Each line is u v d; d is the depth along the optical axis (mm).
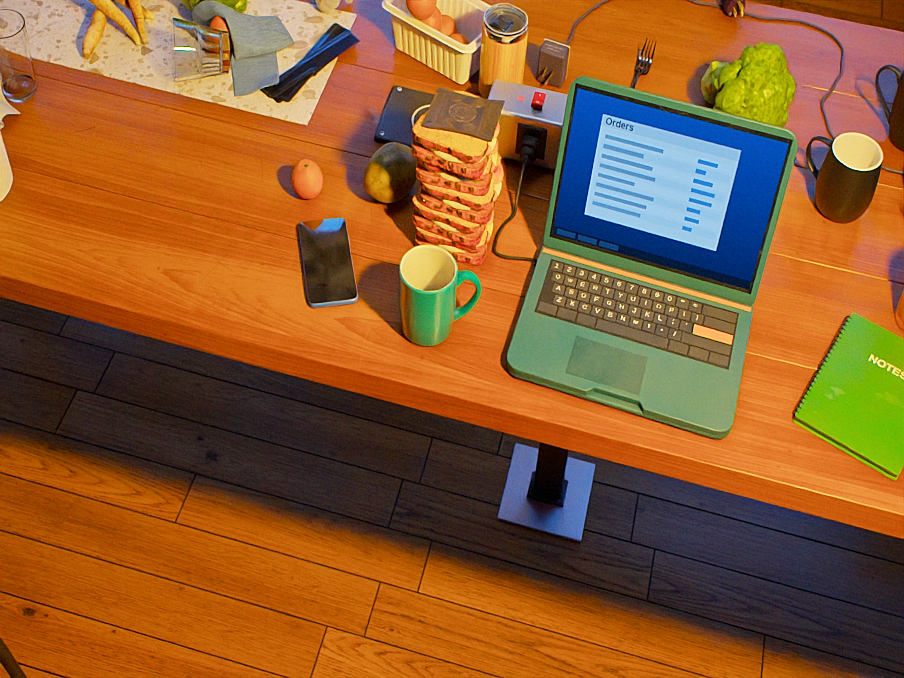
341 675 2175
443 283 1622
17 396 2508
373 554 2324
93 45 1930
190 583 2271
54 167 1785
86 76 1909
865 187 1730
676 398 1559
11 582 2256
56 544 2307
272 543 2329
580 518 2387
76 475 2401
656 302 1655
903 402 1580
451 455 2469
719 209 1610
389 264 1702
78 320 2635
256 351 1618
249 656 2189
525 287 1688
